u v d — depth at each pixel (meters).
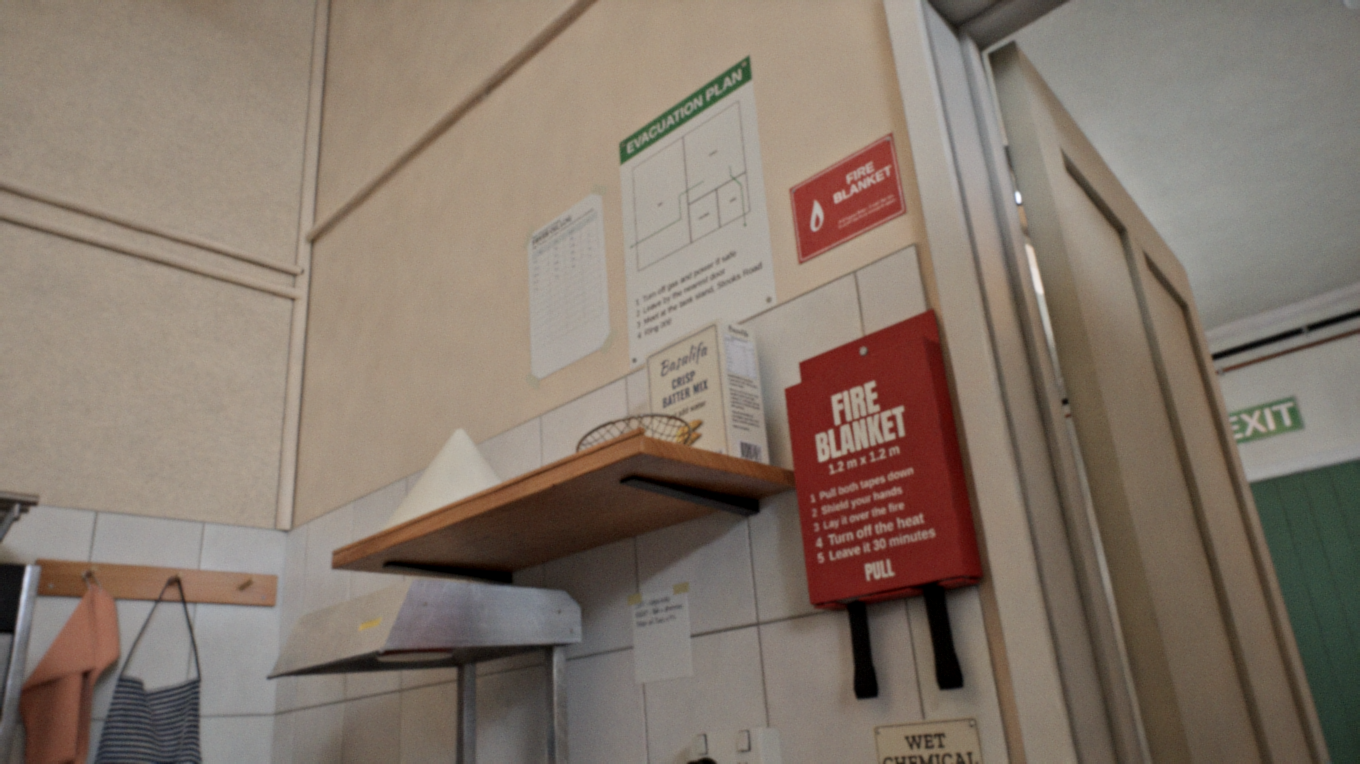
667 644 1.300
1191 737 1.000
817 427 1.144
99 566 1.925
